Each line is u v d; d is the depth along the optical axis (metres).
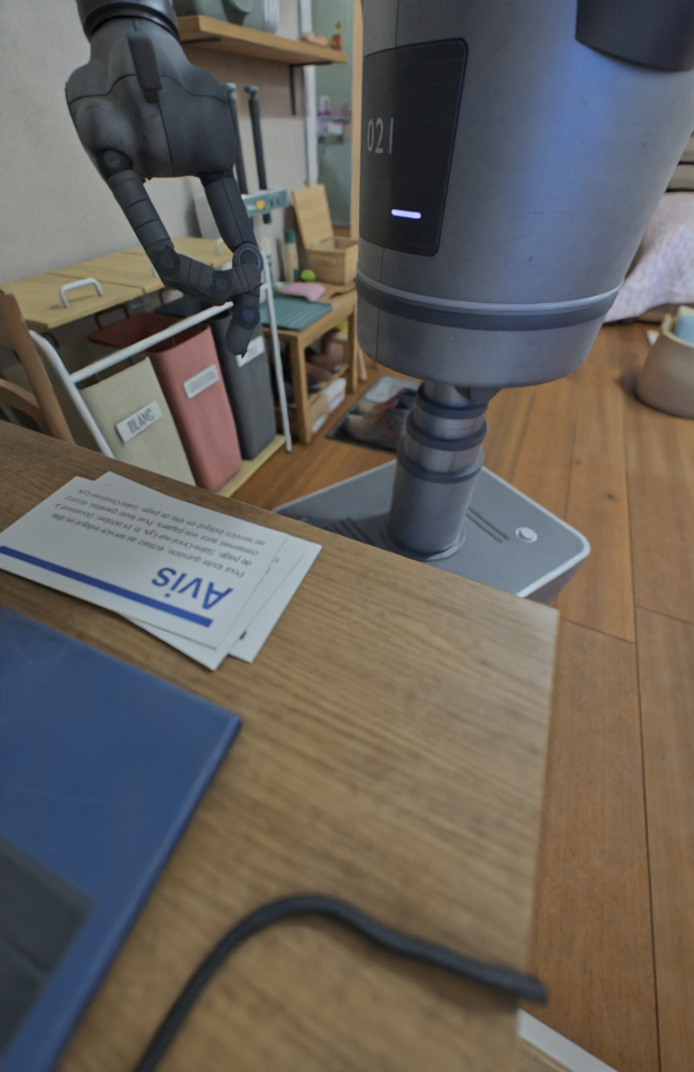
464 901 0.154
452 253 0.390
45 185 0.884
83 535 0.287
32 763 0.176
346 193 4.940
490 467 1.544
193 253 1.014
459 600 0.251
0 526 0.302
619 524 1.319
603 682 0.949
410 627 0.238
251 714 0.204
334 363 1.785
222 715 0.190
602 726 0.880
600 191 0.343
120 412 0.881
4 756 0.178
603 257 0.390
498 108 0.311
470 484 0.738
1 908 0.143
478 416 0.643
